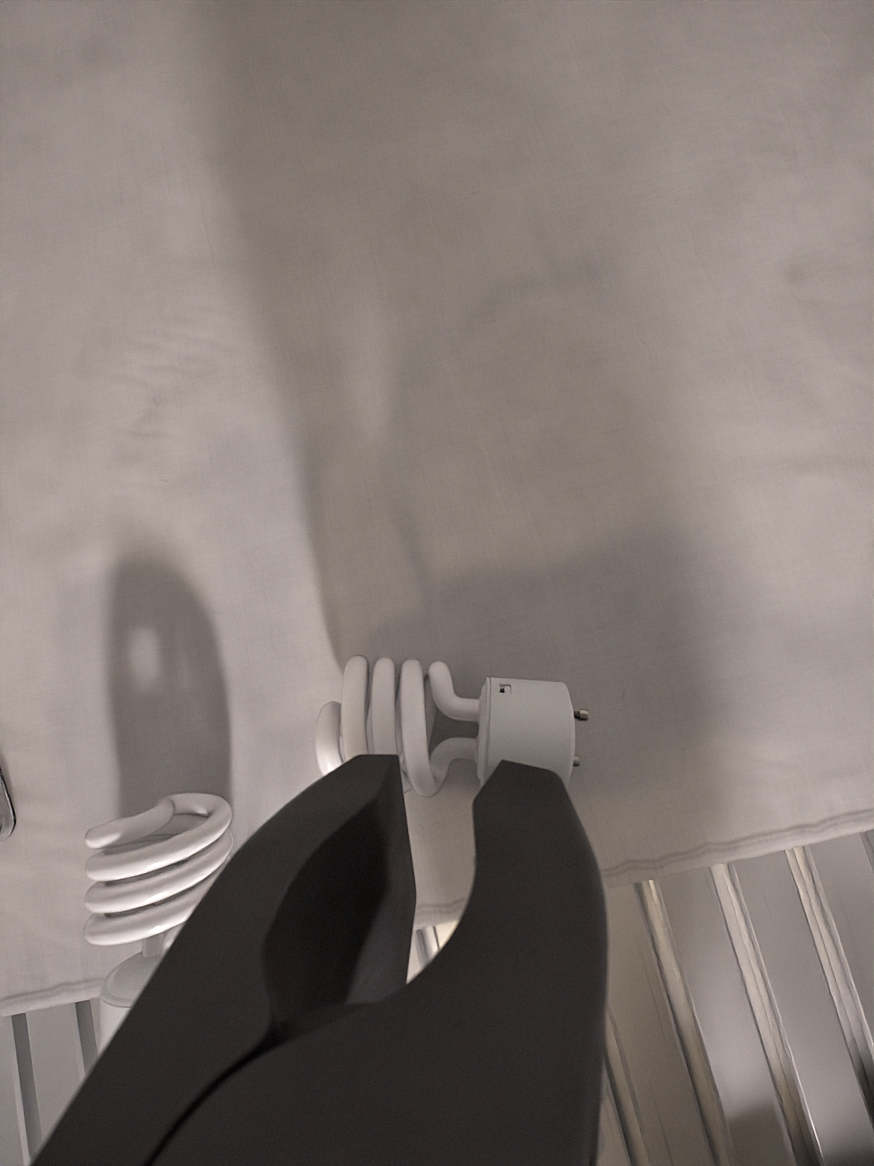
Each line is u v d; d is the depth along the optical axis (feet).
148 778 0.799
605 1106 0.685
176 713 0.810
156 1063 0.224
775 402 0.800
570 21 0.934
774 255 0.835
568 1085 0.205
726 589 0.766
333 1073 0.216
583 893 0.293
